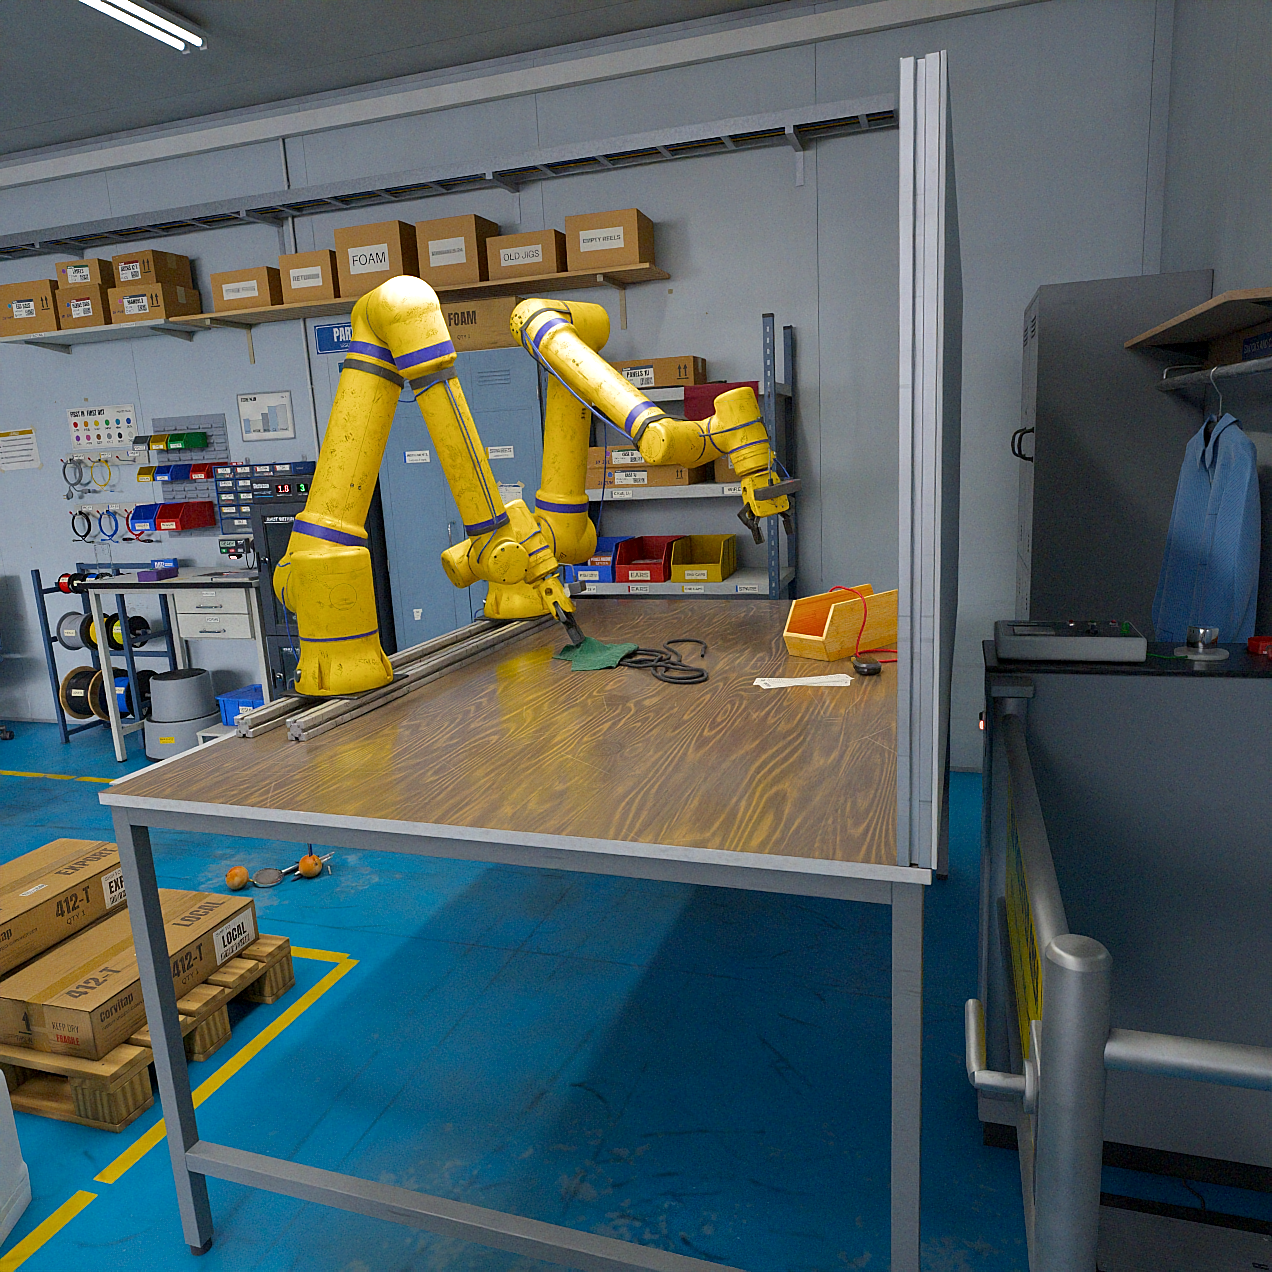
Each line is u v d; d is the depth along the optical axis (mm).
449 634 2557
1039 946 928
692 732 1714
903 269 1007
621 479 3715
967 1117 1984
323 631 1922
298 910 3058
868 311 3723
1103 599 2942
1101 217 3419
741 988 2493
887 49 3518
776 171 3722
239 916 2515
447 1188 1866
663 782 1469
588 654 2344
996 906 1709
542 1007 2455
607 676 2164
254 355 4619
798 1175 1852
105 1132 2076
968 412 3687
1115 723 1654
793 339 3831
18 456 5208
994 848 1710
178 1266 1717
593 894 3060
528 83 3897
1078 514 2914
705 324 3926
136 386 4871
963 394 3679
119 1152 2012
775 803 1361
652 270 3724
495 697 2031
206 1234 1742
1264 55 2268
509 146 4025
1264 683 1571
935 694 1088
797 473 3936
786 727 1714
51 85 4004
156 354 4793
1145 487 2843
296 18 3517
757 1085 2116
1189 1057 748
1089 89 3351
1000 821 1690
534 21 3647
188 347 4726
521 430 3779
